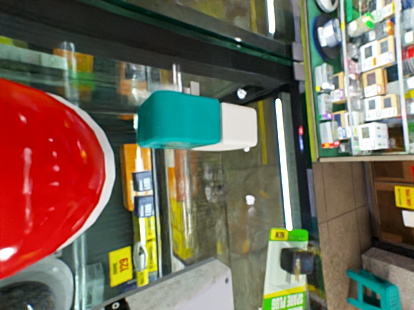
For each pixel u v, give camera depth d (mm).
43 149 66
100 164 85
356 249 2254
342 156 1273
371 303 2129
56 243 75
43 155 66
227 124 135
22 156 63
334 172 2133
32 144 65
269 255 219
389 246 2327
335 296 1965
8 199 61
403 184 2201
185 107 119
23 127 64
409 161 2167
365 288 2280
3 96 67
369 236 2442
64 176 69
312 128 1419
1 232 60
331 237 2012
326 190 2027
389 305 1851
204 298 139
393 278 2094
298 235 247
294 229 245
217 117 131
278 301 221
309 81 1424
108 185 112
